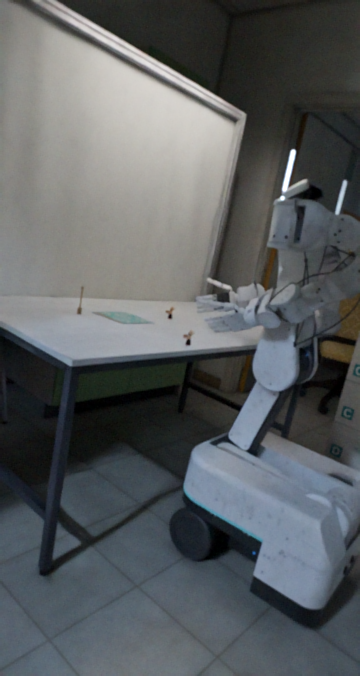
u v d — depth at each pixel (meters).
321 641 1.423
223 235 3.529
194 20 3.169
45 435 2.357
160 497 2.023
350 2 2.860
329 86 2.971
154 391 3.181
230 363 3.564
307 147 3.337
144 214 2.353
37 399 2.770
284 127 3.175
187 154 2.456
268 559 1.456
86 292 2.226
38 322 1.592
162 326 1.946
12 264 1.911
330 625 1.494
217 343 1.840
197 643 1.327
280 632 1.426
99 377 2.667
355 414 2.419
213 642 1.341
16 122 1.750
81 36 1.835
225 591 1.550
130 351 1.471
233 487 1.515
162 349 1.576
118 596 1.437
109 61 1.957
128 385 2.871
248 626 1.424
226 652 1.316
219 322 1.600
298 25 3.084
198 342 1.790
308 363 1.648
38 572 1.465
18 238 1.897
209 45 3.338
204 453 1.658
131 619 1.362
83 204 2.070
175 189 2.464
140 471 2.204
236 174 3.429
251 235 3.401
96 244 2.189
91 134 1.995
